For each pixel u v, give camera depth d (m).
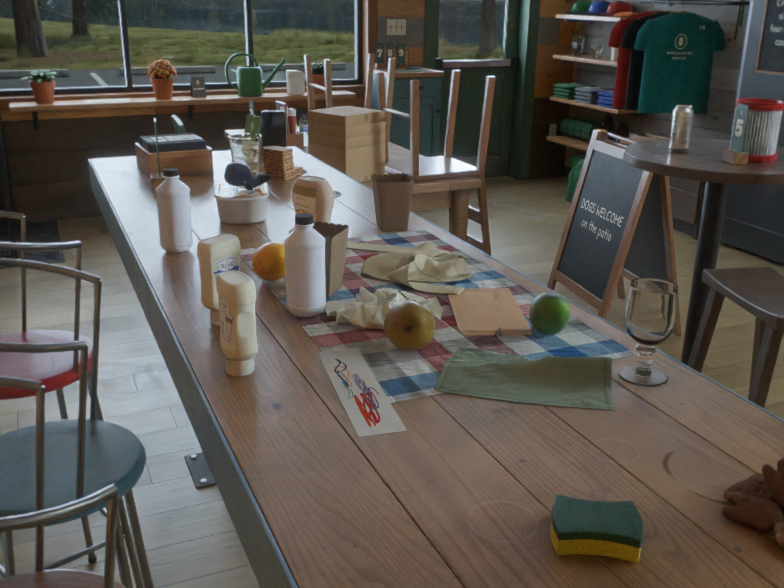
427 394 1.167
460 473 0.980
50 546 2.514
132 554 2.148
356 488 0.948
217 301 1.372
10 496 1.435
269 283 1.597
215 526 2.616
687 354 3.171
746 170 2.674
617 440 1.056
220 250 1.349
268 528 0.877
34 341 2.061
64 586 1.221
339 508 0.912
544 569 0.819
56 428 1.656
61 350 1.291
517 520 0.894
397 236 1.911
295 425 1.083
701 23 5.597
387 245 1.835
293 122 4.575
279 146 2.684
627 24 5.864
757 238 5.284
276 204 2.185
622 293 4.566
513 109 7.359
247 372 1.220
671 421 1.105
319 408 1.128
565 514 0.859
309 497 0.931
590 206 4.190
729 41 5.624
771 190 5.137
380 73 4.012
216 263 1.353
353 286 1.588
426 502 0.923
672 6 6.066
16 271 4.916
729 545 0.858
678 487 0.958
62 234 5.656
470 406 1.138
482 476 0.974
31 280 4.770
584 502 0.879
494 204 6.587
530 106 7.238
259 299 1.518
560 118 7.408
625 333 1.388
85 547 2.511
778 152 2.983
